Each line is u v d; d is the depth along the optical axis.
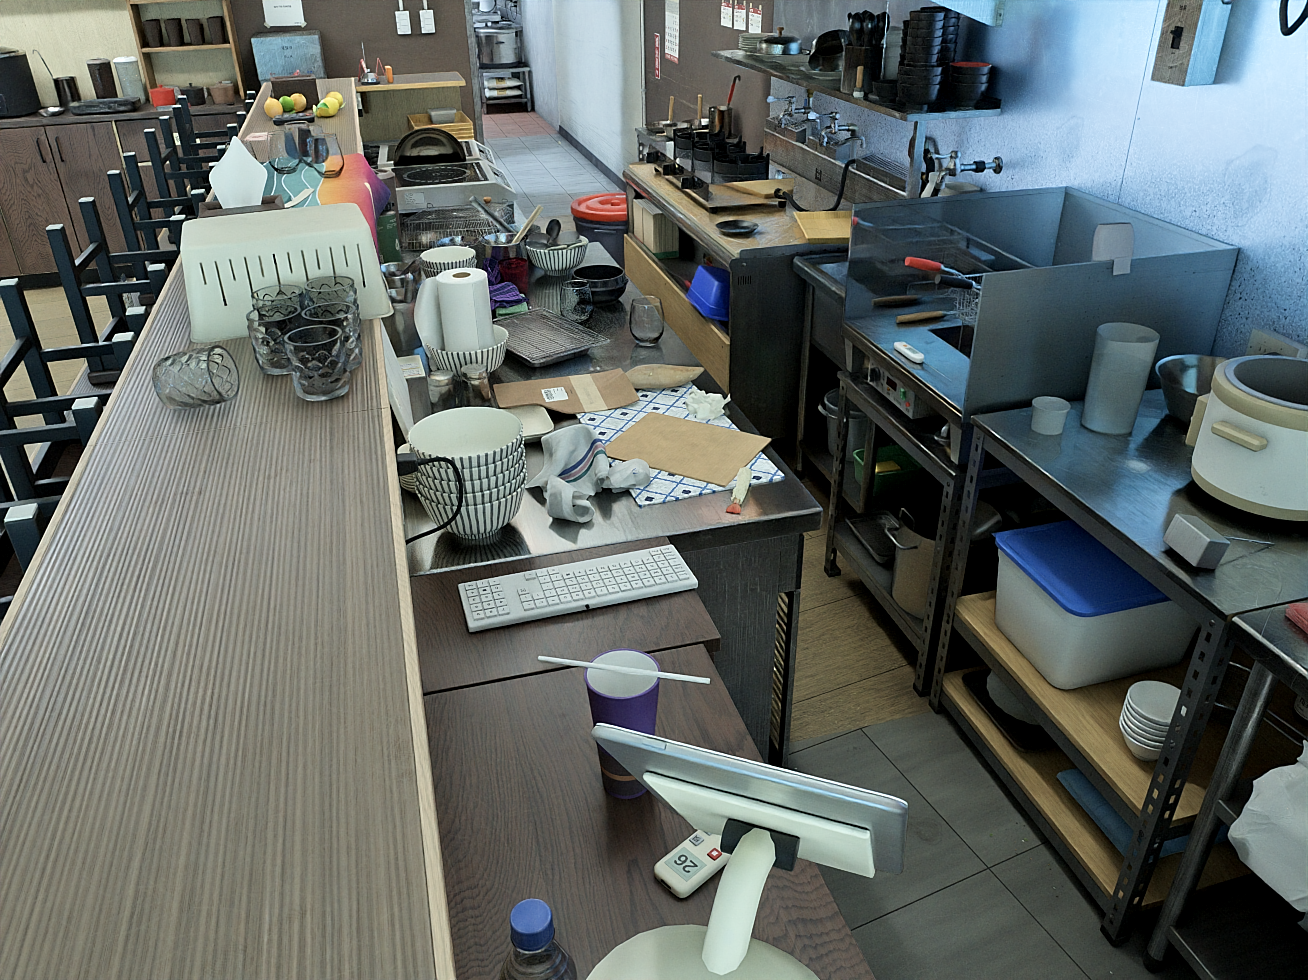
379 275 1.714
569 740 1.275
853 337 2.558
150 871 0.716
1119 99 2.362
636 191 4.329
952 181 3.107
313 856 0.727
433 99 4.655
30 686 0.896
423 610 1.523
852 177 3.615
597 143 7.870
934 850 2.093
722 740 1.271
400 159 3.823
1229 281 2.123
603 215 4.568
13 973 0.645
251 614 0.986
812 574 2.987
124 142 5.304
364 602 1.001
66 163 5.260
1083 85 2.474
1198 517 1.719
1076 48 2.477
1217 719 1.950
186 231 1.666
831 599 2.875
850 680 2.568
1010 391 2.108
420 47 5.900
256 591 1.020
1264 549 1.628
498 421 1.717
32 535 1.172
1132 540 1.661
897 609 2.565
